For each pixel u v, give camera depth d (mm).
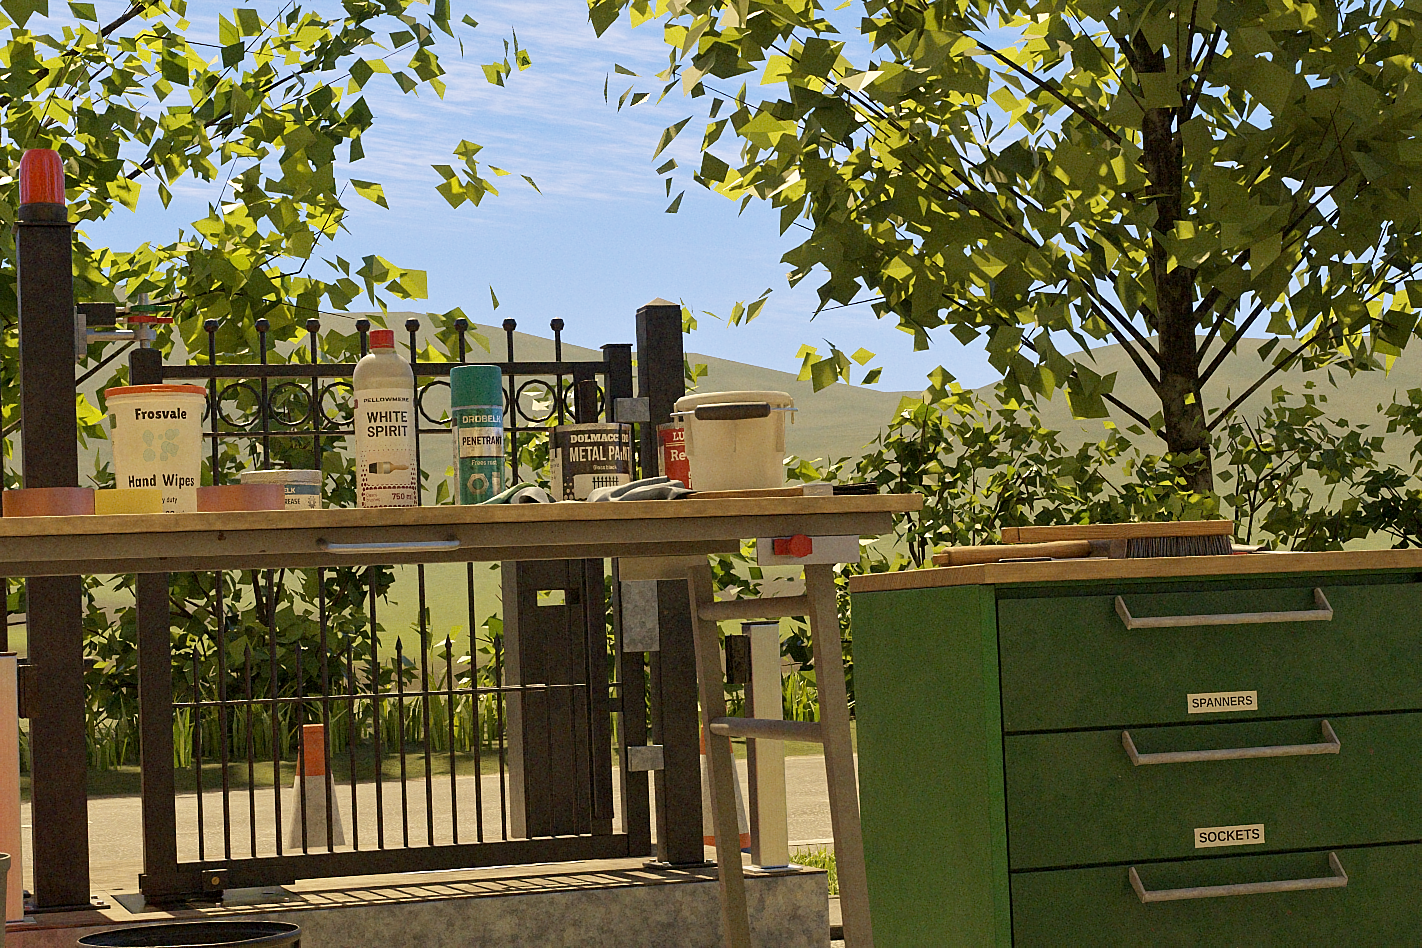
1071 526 3186
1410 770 3207
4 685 4958
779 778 5406
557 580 6378
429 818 5461
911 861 3265
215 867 5304
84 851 5206
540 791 6337
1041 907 3049
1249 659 3152
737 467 3212
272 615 5392
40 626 5209
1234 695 3142
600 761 5506
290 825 6823
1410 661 3217
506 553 3414
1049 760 3065
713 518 2939
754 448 3216
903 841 3288
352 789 5419
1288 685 3165
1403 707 3210
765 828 5389
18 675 4976
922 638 3216
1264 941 3133
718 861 3445
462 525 2853
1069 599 3086
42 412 5238
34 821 5193
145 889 5255
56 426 5244
